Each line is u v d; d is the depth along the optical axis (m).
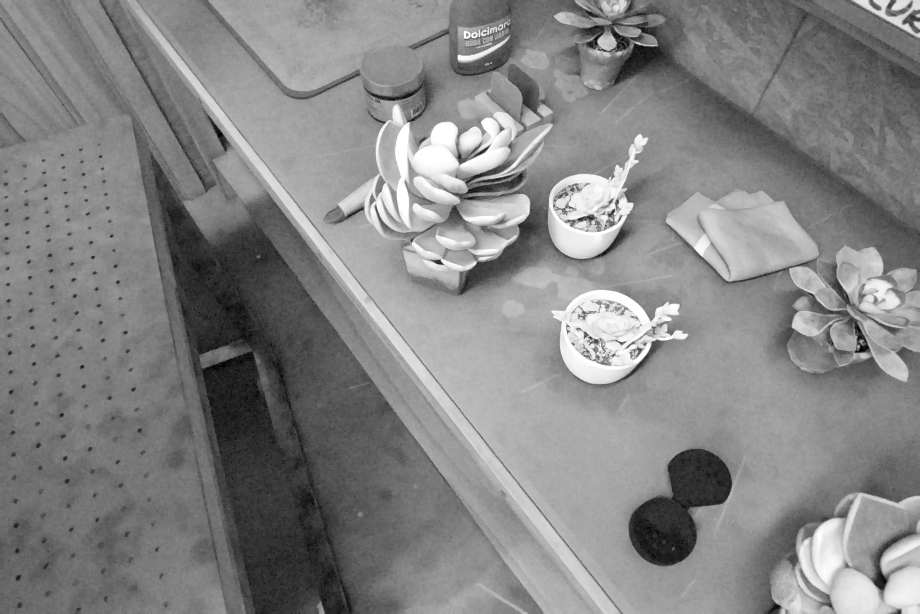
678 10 0.744
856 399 0.542
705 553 0.475
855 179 0.672
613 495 0.499
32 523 0.550
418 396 1.277
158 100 1.506
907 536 0.302
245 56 0.799
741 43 0.698
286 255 1.471
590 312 0.529
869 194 0.668
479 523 1.142
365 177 0.684
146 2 0.866
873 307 0.461
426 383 0.552
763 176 0.684
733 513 0.491
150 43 1.315
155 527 0.549
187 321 0.756
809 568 0.328
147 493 0.565
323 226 0.648
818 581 0.330
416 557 1.264
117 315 0.667
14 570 0.529
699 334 0.578
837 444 0.520
